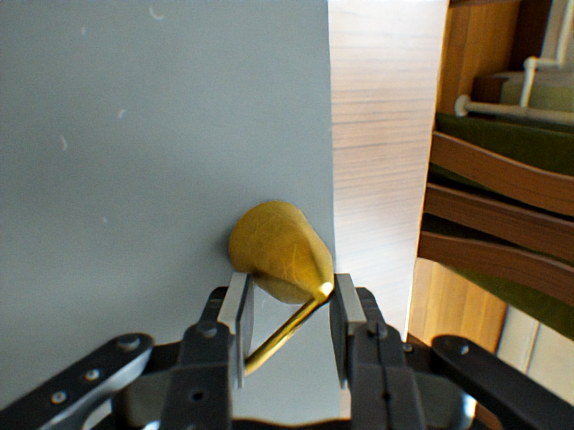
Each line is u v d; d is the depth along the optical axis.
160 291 0.154
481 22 1.137
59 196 0.129
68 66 0.118
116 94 0.126
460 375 0.090
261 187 0.159
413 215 0.205
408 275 0.218
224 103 0.142
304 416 0.213
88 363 0.092
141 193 0.139
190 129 0.140
